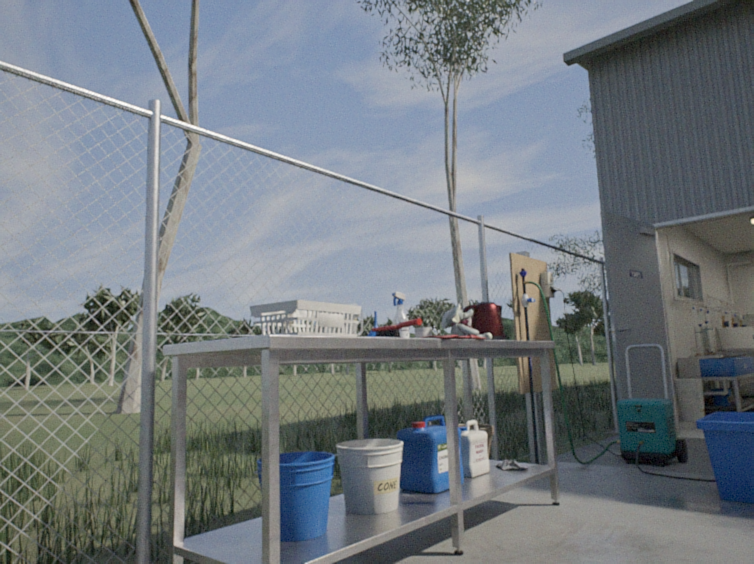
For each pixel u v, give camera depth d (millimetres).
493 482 2694
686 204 5594
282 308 1929
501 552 2297
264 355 1672
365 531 1970
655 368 5254
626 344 4967
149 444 2034
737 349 8322
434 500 2380
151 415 2053
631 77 6041
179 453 1955
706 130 5521
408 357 2178
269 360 1659
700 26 5651
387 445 2431
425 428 2621
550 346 3093
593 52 6048
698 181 5536
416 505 2307
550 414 3062
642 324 5209
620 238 5162
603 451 4280
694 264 8857
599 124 6247
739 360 7061
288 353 1725
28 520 3089
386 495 2209
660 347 4283
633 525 2606
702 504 2935
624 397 4820
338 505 2355
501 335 3183
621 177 6038
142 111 2182
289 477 1892
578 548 2315
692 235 8878
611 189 6086
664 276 7259
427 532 2603
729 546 2286
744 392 8233
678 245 8067
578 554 2244
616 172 6054
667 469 3863
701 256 9213
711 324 9154
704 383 8244
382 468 2204
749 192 5260
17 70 1864
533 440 4024
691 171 5578
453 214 3839
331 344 1817
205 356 2085
